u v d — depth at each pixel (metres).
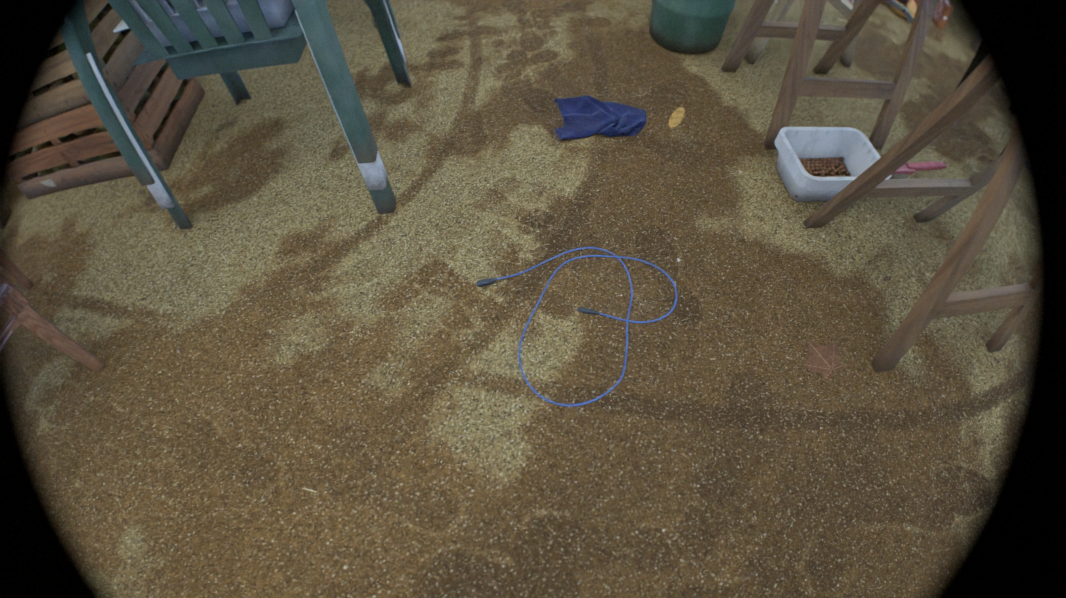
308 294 1.027
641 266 1.048
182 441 0.844
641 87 1.422
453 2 1.769
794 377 0.892
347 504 0.785
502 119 1.347
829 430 0.830
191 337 0.972
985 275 1.012
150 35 0.800
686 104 1.373
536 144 1.283
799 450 0.813
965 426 0.812
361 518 0.772
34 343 0.965
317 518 0.771
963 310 0.772
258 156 1.293
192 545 0.740
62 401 0.885
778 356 0.918
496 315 0.987
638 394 0.884
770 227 1.104
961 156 1.256
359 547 0.746
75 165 1.207
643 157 1.246
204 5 0.788
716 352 0.928
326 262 1.075
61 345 0.819
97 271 1.082
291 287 1.039
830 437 0.823
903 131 1.312
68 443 0.833
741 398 0.873
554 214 1.140
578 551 0.739
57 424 0.854
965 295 0.758
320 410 0.880
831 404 0.858
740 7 1.732
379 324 0.981
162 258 1.097
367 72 1.508
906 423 0.827
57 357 0.945
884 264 1.037
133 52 1.121
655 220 1.122
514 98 1.402
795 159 1.079
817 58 1.530
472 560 0.735
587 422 0.857
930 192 0.941
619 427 0.851
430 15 1.714
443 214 1.149
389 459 0.827
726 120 1.330
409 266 1.063
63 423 0.856
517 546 0.745
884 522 0.732
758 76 1.459
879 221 1.110
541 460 0.822
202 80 1.544
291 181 1.229
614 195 1.171
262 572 0.720
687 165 1.226
